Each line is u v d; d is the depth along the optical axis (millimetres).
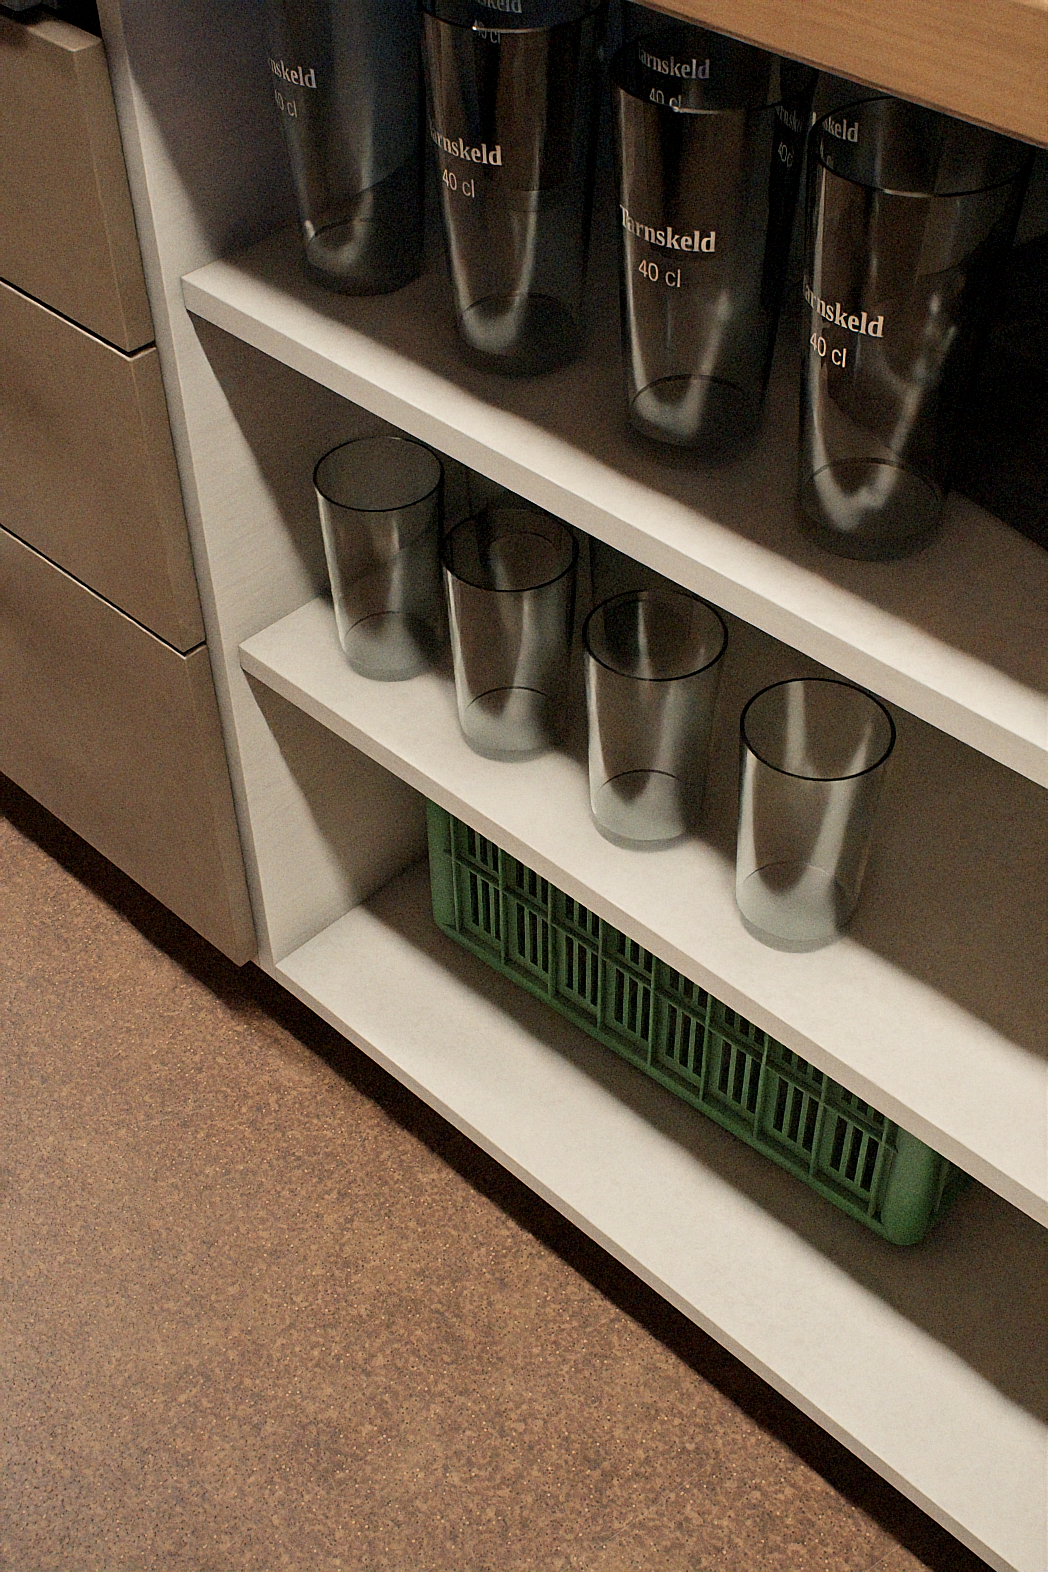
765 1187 1175
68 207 937
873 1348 1095
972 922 954
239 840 1234
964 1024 907
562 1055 1251
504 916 1245
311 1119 1361
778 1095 1146
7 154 953
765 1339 1100
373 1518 1148
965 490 809
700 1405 1198
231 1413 1199
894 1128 1076
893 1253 1140
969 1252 1140
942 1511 1028
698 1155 1193
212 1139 1349
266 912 1274
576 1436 1184
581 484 820
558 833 1004
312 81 857
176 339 973
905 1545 1133
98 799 1331
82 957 1475
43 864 1548
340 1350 1229
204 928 1313
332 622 1135
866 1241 1146
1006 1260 1136
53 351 1028
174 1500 1159
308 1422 1194
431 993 1291
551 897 1189
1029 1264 1134
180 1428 1192
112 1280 1269
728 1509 1149
